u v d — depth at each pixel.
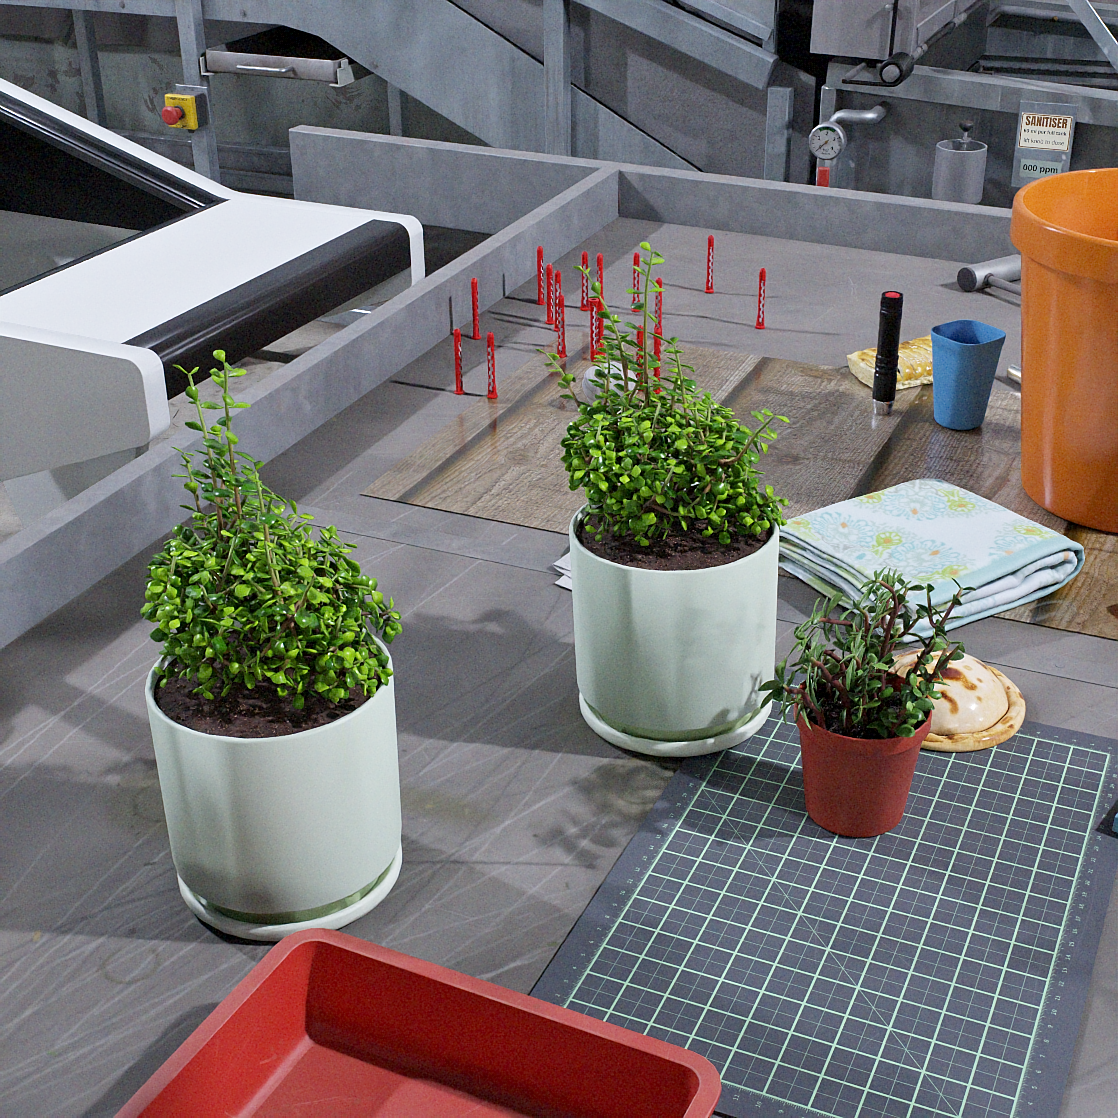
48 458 1.927
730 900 1.047
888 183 3.058
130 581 1.437
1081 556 1.389
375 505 1.564
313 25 3.395
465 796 1.153
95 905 1.055
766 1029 0.947
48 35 5.516
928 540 1.398
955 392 1.669
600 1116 0.880
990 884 1.057
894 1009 0.959
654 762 1.186
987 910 1.035
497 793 1.156
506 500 1.566
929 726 1.074
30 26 5.538
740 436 1.095
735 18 3.015
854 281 2.125
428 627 1.360
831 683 1.053
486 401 1.782
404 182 2.543
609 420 1.150
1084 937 1.012
